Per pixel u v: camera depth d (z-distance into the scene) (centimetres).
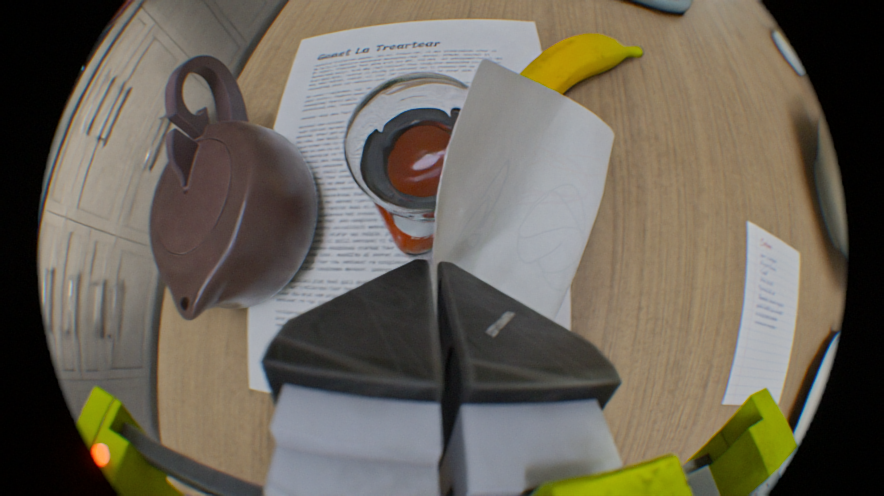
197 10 82.8
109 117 62.4
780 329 16.6
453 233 11.9
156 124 89.0
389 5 24.6
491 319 6.4
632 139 20.6
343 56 23.6
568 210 17.5
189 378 19.7
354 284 20.1
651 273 18.9
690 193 19.6
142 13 53.4
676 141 20.4
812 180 18.5
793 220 18.2
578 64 18.9
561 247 17.7
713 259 18.6
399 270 8.8
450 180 8.5
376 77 22.8
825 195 15.9
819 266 16.8
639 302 18.6
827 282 16.3
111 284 78.7
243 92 24.0
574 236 17.6
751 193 19.1
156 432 102.9
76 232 57.4
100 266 72.5
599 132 16.4
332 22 24.8
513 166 13.5
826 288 16.2
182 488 17.7
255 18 122.8
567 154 16.1
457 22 23.5
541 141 14.4
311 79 23.4
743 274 18.1
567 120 14.8
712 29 22.7
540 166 15.8
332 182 21.4
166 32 72.3
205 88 111.2
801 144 19.4
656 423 17.0
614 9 23.3
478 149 9.4
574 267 17.8
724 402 16.3
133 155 81.2
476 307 6.9
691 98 21.0
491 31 23.1
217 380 19.5
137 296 95.1
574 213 17.5
